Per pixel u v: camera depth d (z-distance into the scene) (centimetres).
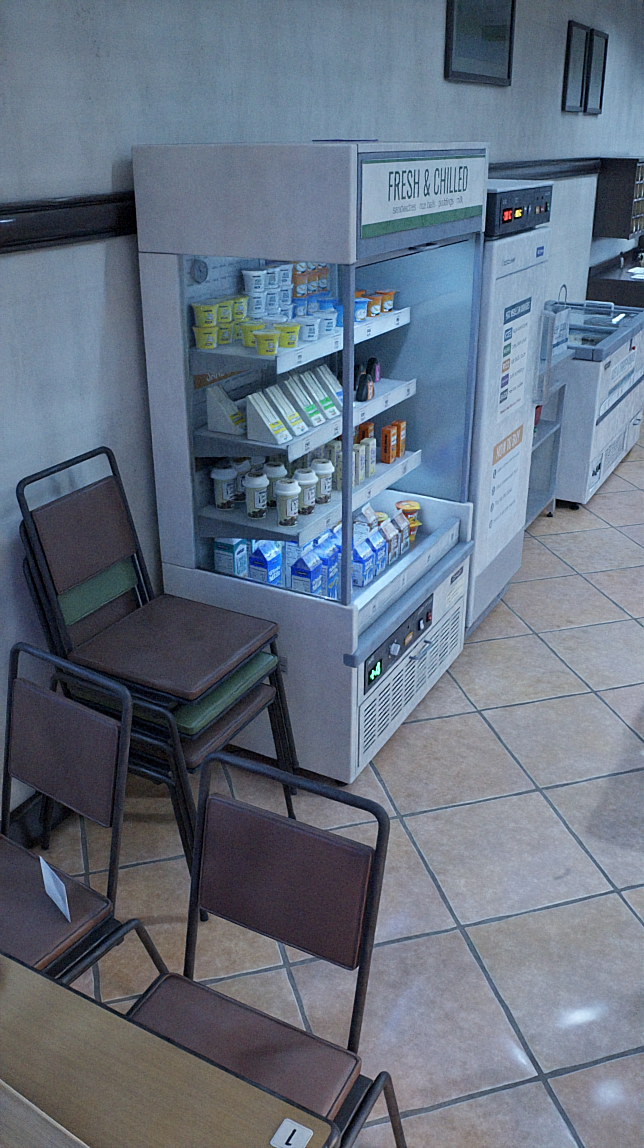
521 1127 188.6
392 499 342.6
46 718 190.1
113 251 248.9
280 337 258.4
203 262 258.0
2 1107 116.0
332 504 285.0
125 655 230.9
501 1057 203.8
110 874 185.5
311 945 155.1
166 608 252.5
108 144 238.8
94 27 225.9
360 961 151.6
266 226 228.0
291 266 284.0
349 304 225.7
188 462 267.6
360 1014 153.3
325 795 149.8
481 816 277.5
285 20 294.4
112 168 242.0
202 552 288.6
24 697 193.3
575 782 291.8
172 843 267.4
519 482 374.2
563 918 240.6
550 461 492.1
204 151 228.5
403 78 372.3
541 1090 196.2
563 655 362.1
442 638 330.3
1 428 227.7
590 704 331.1
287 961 229.0
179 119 260.6
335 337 270.4
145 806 282.2
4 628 242.2
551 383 436.1
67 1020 128.7
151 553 291.2
